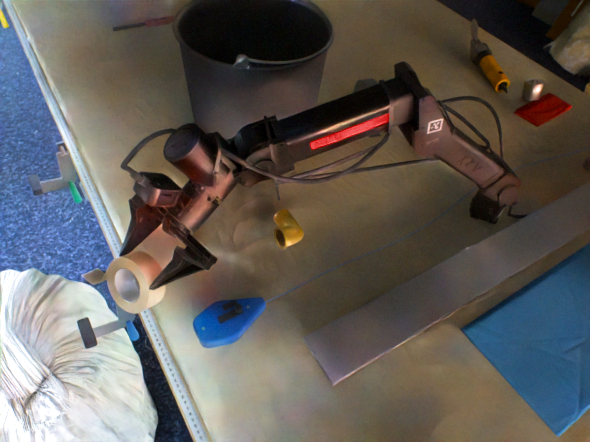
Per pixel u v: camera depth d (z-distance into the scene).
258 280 0.786
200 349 0.697
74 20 1.301
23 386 0.845
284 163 0.630
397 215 0.911
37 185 1.062
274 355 0.701
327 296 0.777
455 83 1.244
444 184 0.981
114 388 0.997
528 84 1.184
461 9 3.462
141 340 1.562
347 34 1.375
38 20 1.285
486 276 0.805
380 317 0.736
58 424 0.897
